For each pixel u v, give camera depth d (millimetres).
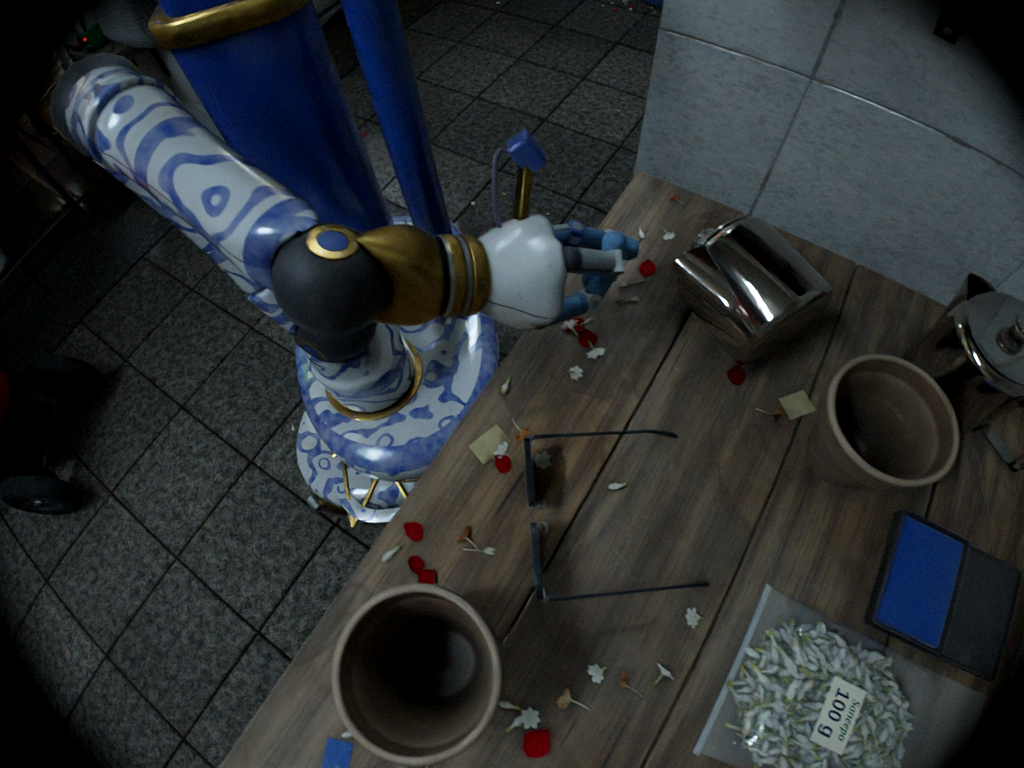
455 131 1776
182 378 1386
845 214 563
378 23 428
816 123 498
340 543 1169
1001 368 374
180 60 477
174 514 1213
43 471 1127
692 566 426
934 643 370
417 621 386
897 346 508
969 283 431
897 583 395
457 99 1859
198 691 1031
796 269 423
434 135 1773
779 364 505
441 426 764
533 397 502
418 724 336
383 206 767
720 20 466
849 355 506
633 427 484
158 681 1039
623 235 409
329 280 294
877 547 422
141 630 1090
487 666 339
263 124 561
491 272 351
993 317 393
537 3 2158
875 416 437
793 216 608
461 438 486
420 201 632
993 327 389
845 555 422
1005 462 412
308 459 990
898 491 360
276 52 492
